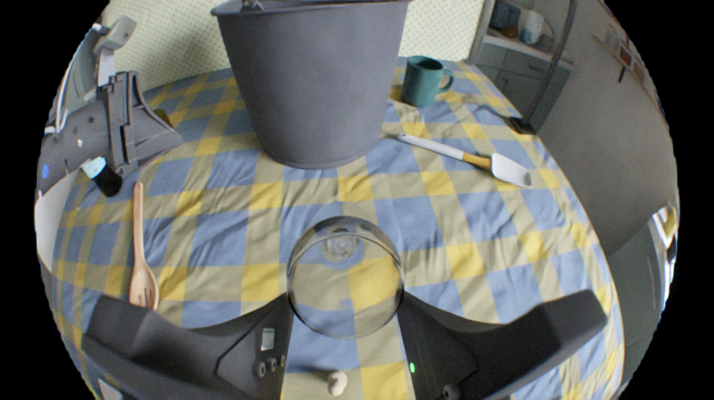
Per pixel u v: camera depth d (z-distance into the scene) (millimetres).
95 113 121
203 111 526
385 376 253
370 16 223
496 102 603
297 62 248
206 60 624
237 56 257
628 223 801
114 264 295
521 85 1177
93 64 599
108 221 340
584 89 987
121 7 295
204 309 281
